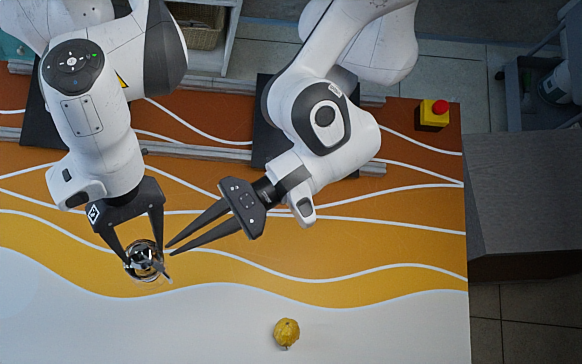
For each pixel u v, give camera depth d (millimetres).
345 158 757
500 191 1435
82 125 515
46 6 956
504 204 1426
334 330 1226
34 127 1316
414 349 1216
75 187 601
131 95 594
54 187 616
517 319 1939
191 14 2137
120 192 615
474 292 1964
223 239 1281
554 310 1948
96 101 497
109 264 1266
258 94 1339
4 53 2037
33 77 1351
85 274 1260
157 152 1314
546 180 1443
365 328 1228
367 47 943
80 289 1251
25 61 1370
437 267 1264
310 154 759
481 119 2142
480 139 1473
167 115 1365
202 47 2094
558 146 1468
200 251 1274
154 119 1362
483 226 1410
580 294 1963
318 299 1245
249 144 1344
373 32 925
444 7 2276
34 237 1283
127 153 577
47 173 633
